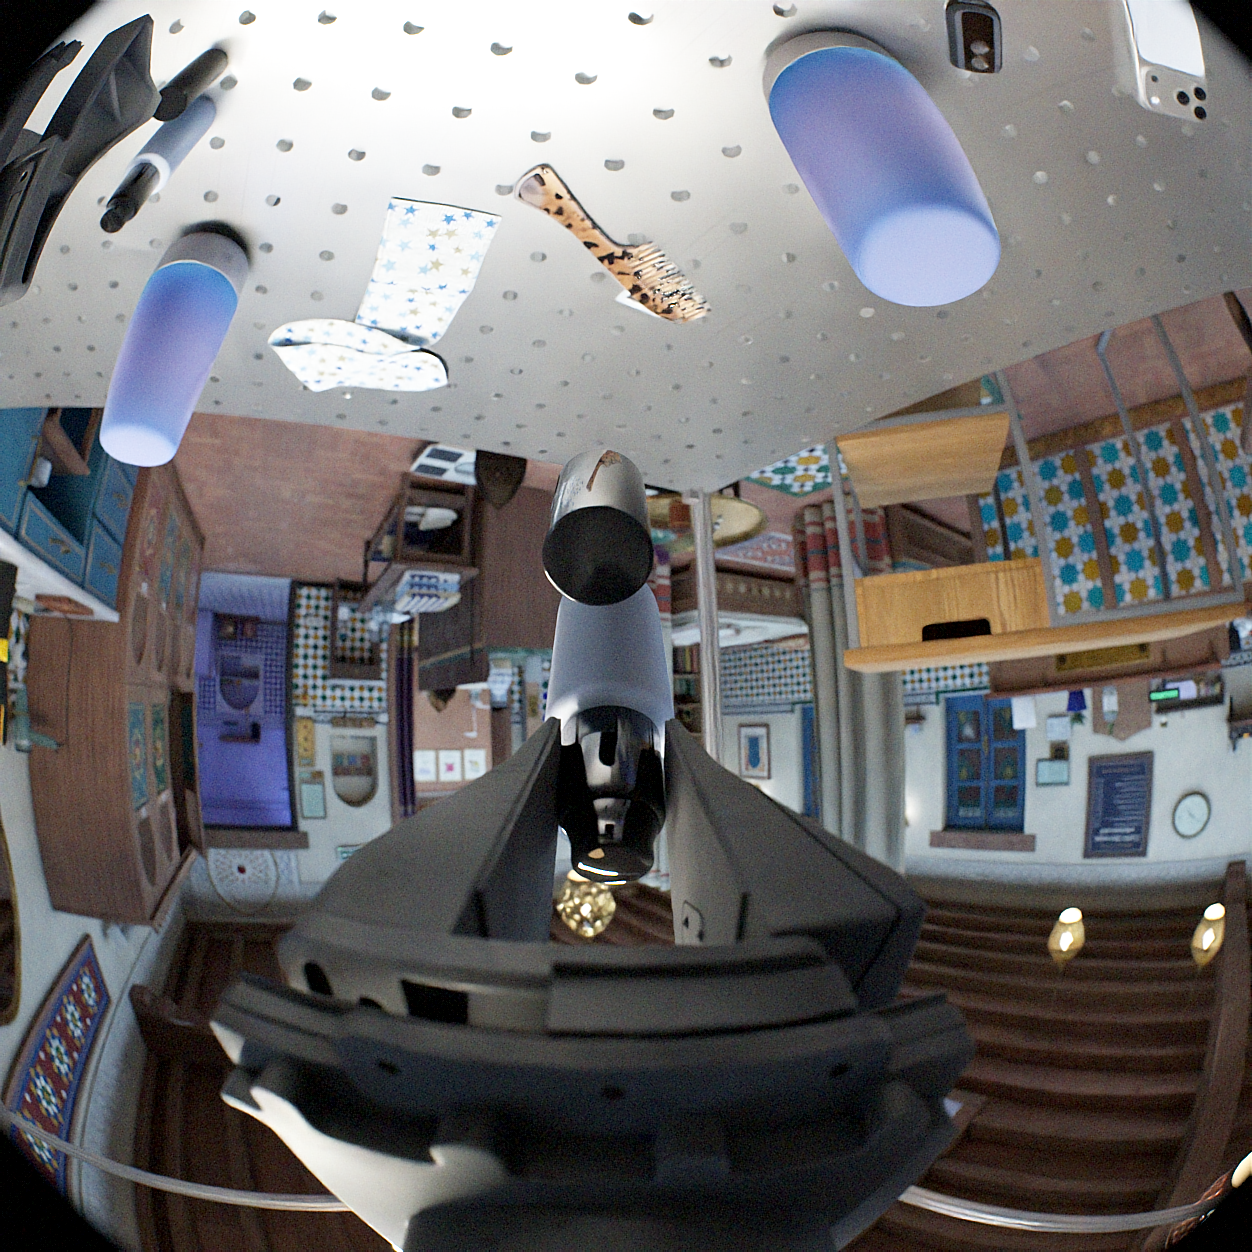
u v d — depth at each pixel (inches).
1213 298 31.24
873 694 102.23
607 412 23.13
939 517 125.11
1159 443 59.46
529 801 3.49
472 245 12.64
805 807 219.02
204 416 61.78
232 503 94.94
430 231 11.80
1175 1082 31.77
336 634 160.65
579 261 13.91
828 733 110.03
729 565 170.81
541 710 205.32
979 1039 76.38
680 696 248.31
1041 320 14.47
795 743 221.77
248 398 17.98
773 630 190.35
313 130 7.36
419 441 81.99
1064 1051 59.57
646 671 5.50
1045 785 135.44
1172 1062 36.94
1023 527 82.60
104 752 48.83
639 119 8.93
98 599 44.27
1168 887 92.49
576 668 5.46
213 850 129.91
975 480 55.14
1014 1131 44.01
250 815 216.36
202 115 4.94
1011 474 84.32
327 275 12.62
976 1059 73.51
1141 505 63.44
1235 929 53.52
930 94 7.00
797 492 111.19
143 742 61.44
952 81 6.38
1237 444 46.04
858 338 17.49
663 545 81.63
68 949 35.99
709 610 31.44
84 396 13.40
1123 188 7.24
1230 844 77.79
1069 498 74.94
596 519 5.01
